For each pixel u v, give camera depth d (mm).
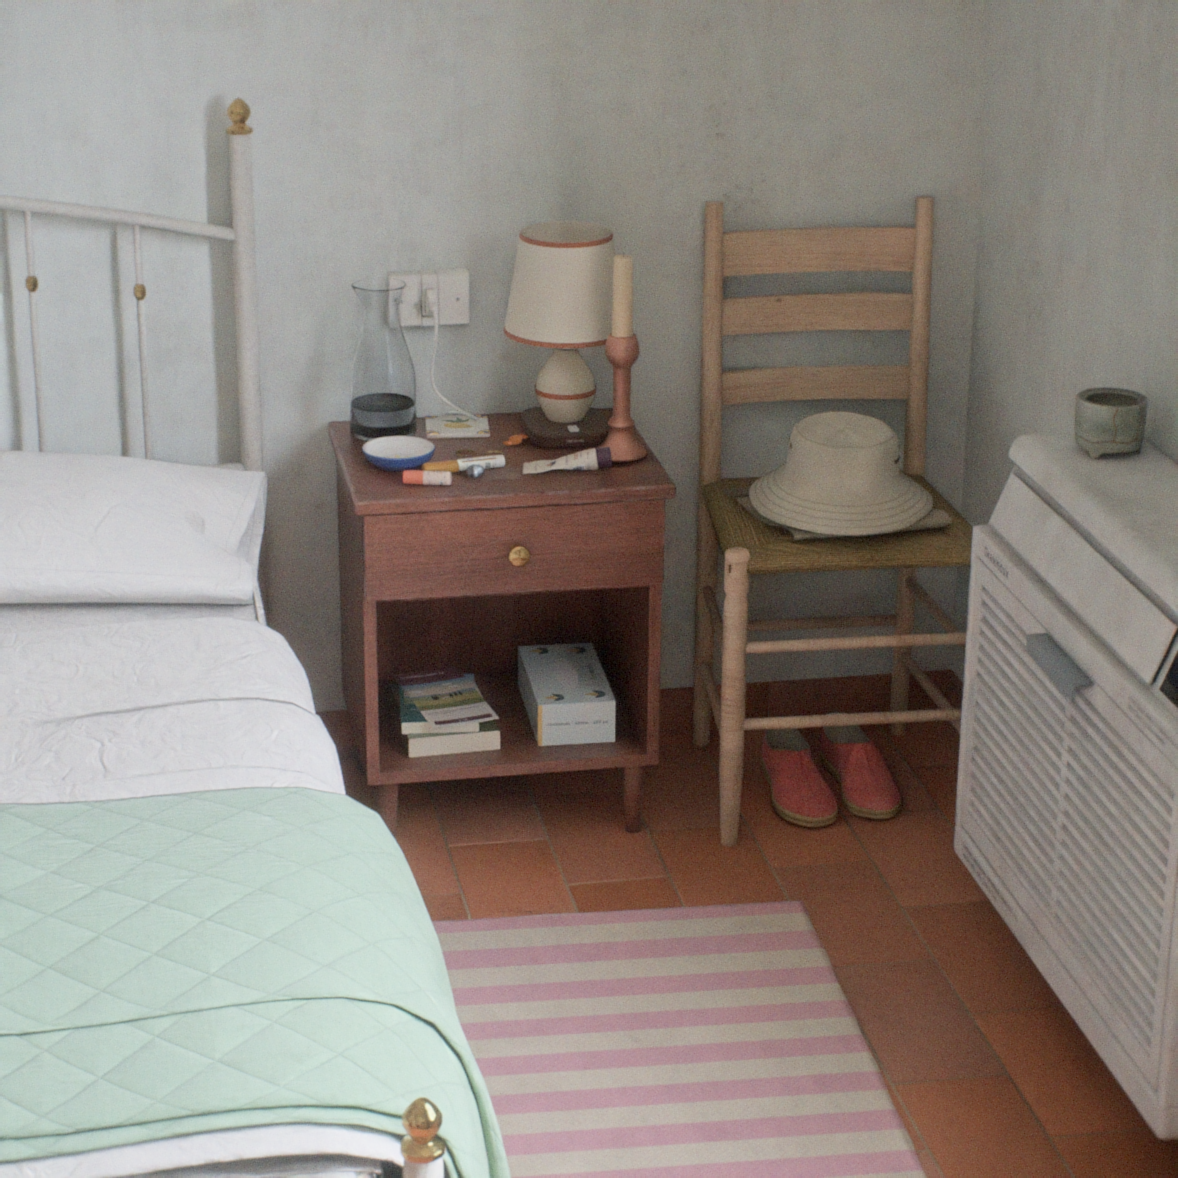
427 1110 2169
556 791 4128
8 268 3876
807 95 4006
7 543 3400
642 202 4016
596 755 3921
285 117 3874
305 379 4015
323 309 3983
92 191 3859
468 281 3977
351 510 3852
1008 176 3981
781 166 4037
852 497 3849
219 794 2852
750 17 3949
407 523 3711
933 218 4044
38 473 3553
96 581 3380
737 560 3789
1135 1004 3092
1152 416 3495
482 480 3764
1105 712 3118
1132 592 3115
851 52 3995
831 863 3910
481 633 4186
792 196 4057
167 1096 2286
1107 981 3181
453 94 3907
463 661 4197
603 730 3958
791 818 4022
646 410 4133
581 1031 3443
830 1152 3185
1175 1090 3012
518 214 3988
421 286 3968
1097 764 3167
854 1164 3161
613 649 4136
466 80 3904
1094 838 3180
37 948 2535
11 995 2451
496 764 3889
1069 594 3258
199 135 3860
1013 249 3979
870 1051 3413
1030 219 3900
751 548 3836
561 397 3913
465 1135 2357
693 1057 3385
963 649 3963
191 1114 2261
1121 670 3084
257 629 3339
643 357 4102
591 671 4046
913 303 4076
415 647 4173
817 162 4045
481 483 3752
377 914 2619
